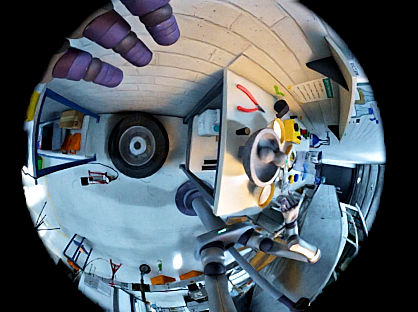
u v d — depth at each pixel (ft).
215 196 1.238
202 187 1.707
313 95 0.901
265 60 0.751
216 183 1.306
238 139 1.178
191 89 1.787
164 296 3.995
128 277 2.763
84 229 2.033
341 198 8.986
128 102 2.146
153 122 2.848
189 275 4.339
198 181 2.018
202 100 1.943
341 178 10.444
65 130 1.334
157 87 1.650
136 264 3.201
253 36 0.459
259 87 1.285
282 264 2.513
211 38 0.599
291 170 1.907
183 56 0.900
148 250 3.545
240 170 1.231
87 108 1.737
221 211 1.192
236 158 1.190
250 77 1.123
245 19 0.275
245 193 1.314
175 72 1.241
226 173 1.156
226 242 1.713
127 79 1.189
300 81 0.807
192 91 1.866
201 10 0.238
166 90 1.801
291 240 0.803
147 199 3.514
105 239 2.594
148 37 0.489
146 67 1.017
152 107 2.709
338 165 12.060
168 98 2.183
